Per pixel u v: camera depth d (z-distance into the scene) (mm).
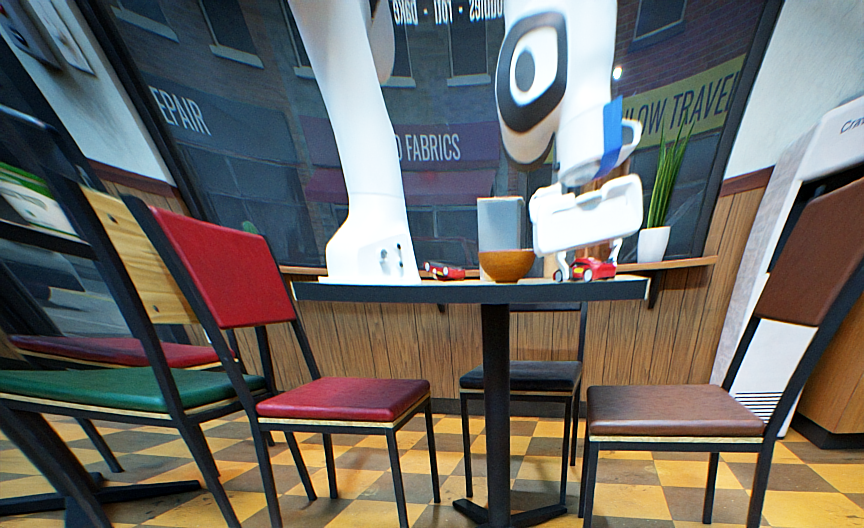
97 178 2731
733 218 2250
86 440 2408
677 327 2472
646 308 2455
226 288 1229
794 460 2070
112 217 1122
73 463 1709
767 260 1999
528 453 2256
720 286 2363
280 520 1455
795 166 1926
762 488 1105
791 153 2002
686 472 1987
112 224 1124
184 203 2710
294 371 2985
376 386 1453
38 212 1564
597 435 1106
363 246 938
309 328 2834
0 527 1642
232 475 2042
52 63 2555
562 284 843
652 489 1841
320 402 1269
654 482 1902
